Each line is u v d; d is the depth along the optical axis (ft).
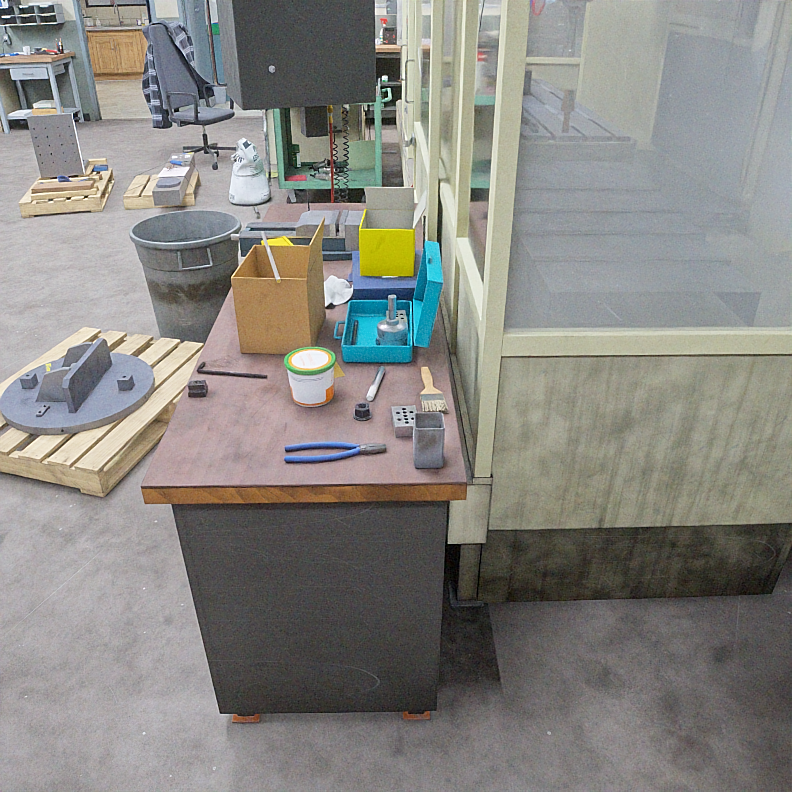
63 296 13.481
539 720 5.834
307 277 5.356
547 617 6.784
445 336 8.385
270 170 20.117
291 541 4.710
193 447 4.571
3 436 8.695
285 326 5.541
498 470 6.047
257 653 5.311
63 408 9.046
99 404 9.132
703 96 14.007
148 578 7.207
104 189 19.445
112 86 39.350
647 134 17.857
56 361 10.141
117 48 40.403
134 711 5.887
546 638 6.568
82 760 5.496
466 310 6.875
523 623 6.723
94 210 18.224
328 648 5.297
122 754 5.549
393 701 5.665
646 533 6.510
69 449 8.464
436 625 5.188
